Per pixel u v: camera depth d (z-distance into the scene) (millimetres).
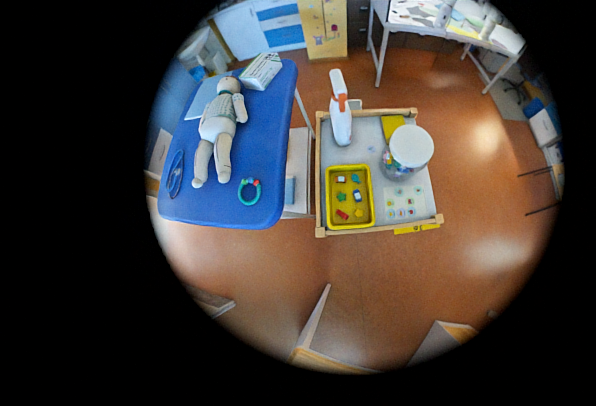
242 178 478
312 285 1012
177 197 439
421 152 354
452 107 1612
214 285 930
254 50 1784
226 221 426
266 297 950
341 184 476
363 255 1103
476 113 1603
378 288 1014
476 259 1065
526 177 1330
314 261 1078
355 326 898
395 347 816
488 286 964
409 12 1087
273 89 615
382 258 1095
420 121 1523
